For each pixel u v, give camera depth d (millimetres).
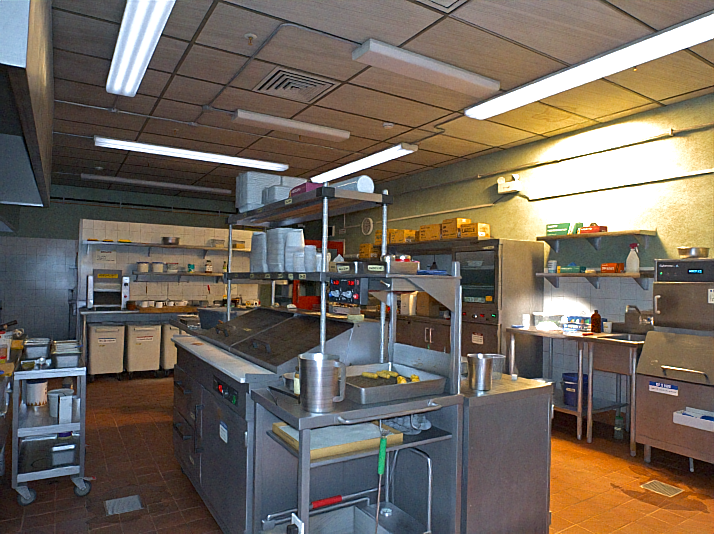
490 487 2046
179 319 5245
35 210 8456
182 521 2639
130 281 6811
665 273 3705
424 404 1860
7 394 3084
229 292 3443
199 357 2584
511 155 5724
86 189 8885
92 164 6990
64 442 3288
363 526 2106
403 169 6993
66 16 2942
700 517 2756
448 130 5124
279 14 2908
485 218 6051
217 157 6240
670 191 4195
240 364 2321
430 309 6040
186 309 6457
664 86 3827
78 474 2897
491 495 2049
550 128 4972
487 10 2817
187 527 2580
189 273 6981
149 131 5344
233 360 2428
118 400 5158
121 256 6752
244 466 2021
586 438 4191
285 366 2157
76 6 2830
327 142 5673
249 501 2001
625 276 4248
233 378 2081
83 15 2925
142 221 9394
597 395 4720
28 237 8398
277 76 3786
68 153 6359
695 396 3309
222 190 8800
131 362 6150
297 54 3435
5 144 4078
